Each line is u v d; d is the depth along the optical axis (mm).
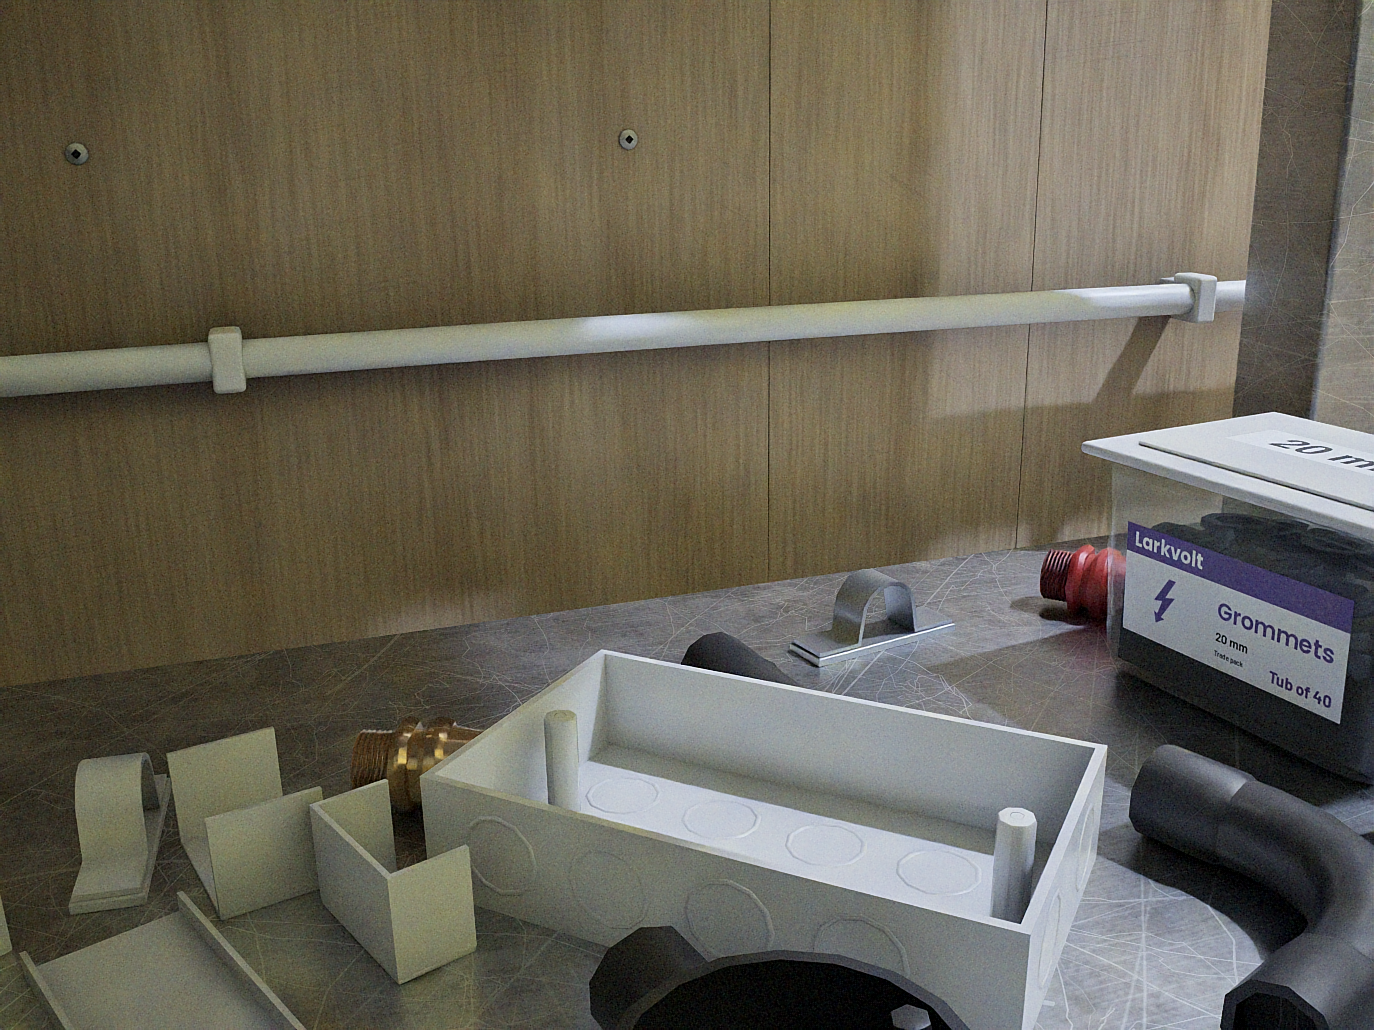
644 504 577
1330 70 507
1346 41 498
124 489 502
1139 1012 266
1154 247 628
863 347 591
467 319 528
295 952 290
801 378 585
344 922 298
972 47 568
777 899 266
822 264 573
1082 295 592
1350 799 348
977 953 247
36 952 289
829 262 574
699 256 553
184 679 437
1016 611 489
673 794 353
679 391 568
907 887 308
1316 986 236
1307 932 261
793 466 596
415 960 279
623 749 379
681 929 280
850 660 447
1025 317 584
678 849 274
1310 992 234
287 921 301
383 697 422
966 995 251
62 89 456
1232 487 368
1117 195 613
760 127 546
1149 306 604
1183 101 611
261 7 471
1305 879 283
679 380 566
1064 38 581
